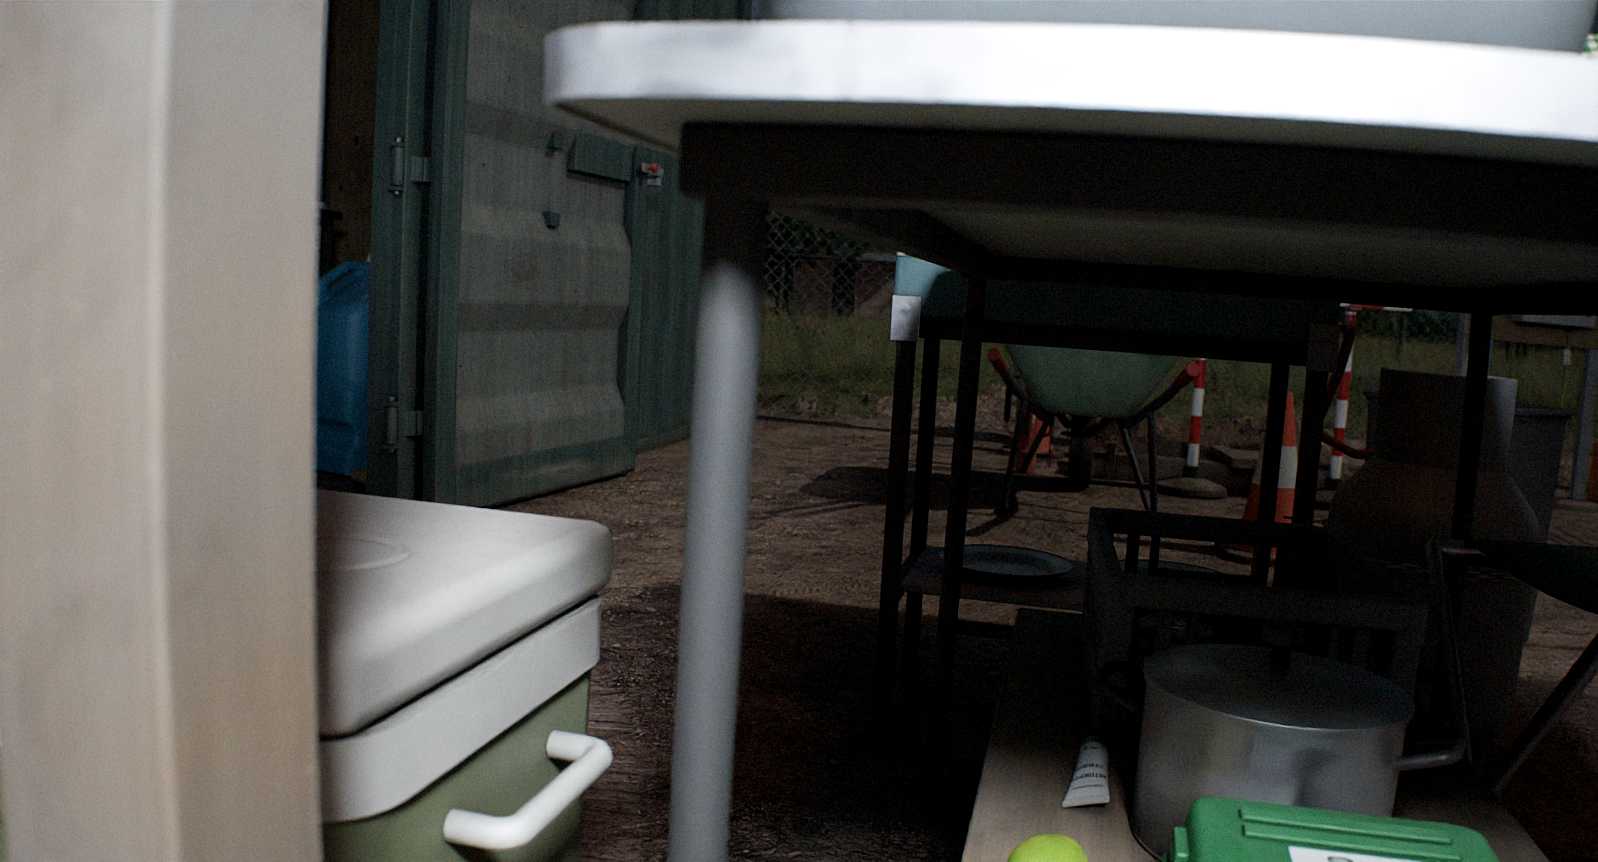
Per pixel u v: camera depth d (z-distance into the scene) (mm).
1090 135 392
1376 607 949
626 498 3597
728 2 5284
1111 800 901
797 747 1688
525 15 3220
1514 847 819
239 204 278
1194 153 382
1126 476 4592
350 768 496
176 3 249
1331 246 816
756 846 1371
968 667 2107
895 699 1840
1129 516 1328
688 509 443
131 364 257
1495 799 910
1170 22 389
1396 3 371
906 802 1517
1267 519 1829
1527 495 2305
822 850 1369
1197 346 1547
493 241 3136
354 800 499
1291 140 368
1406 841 614
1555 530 3932
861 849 1377
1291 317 1505
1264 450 1830
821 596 2554
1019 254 1311
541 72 3265
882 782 1578
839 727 1777
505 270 3203
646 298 4644
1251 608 972
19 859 285
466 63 2932
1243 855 597
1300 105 309
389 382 2921
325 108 6102
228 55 268
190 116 258
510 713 623
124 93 251
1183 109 317
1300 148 374
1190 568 1812
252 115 279
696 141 424
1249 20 383
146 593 263
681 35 350
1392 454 1602
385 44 2830
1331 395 1652
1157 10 389
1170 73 316
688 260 5128
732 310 429
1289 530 1290
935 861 1354
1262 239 807
